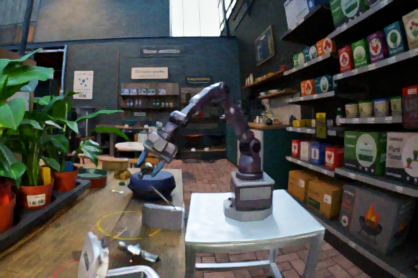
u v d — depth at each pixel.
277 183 2.683
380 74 1.304
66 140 0.633
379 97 1.324
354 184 1.200
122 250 0.380
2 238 0.299
